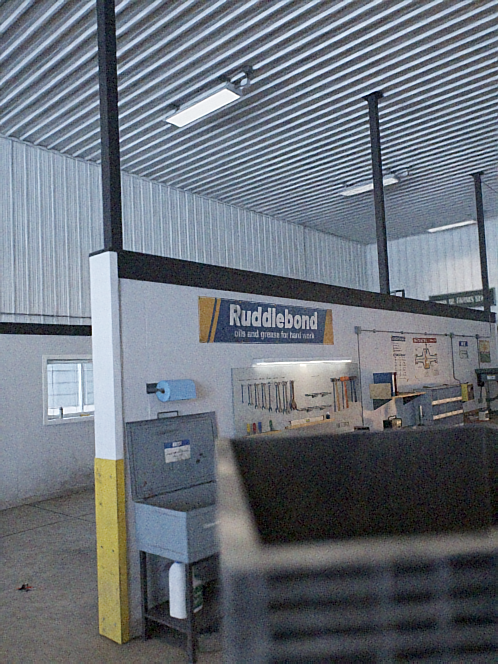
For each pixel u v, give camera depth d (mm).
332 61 6623
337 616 729
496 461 2073
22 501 7933
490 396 10042
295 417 5342
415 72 6936
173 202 10703
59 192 8807
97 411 3886
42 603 4380
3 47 6036
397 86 7288
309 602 772
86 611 4190
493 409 10116
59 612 4195
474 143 9317
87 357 8946
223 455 1698
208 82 6911
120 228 4000
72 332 8765
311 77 6915
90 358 8988
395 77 7057
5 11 5457
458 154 9732
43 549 5784
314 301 5804
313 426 5565
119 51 6201
